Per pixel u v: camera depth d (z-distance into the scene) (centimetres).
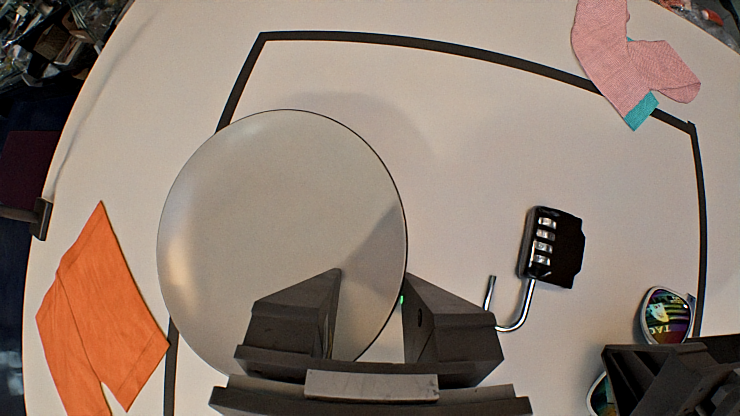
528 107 20.9
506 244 19.2
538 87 21.2
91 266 22.2
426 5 24.0
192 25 27.5
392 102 22.1
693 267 16.6
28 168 148.2
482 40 22.6
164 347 19.7
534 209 18.0
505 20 22.9
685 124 19.1
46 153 145.6
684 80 19.0
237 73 24.5
